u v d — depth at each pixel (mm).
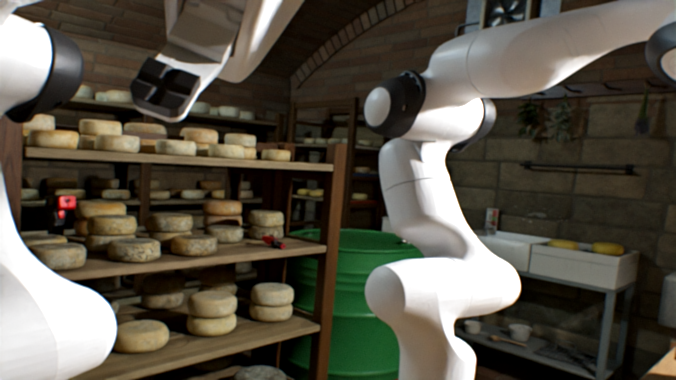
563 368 2260
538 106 2620
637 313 2351
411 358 712
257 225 1754
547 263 2308
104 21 2951
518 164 2752
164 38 3236
